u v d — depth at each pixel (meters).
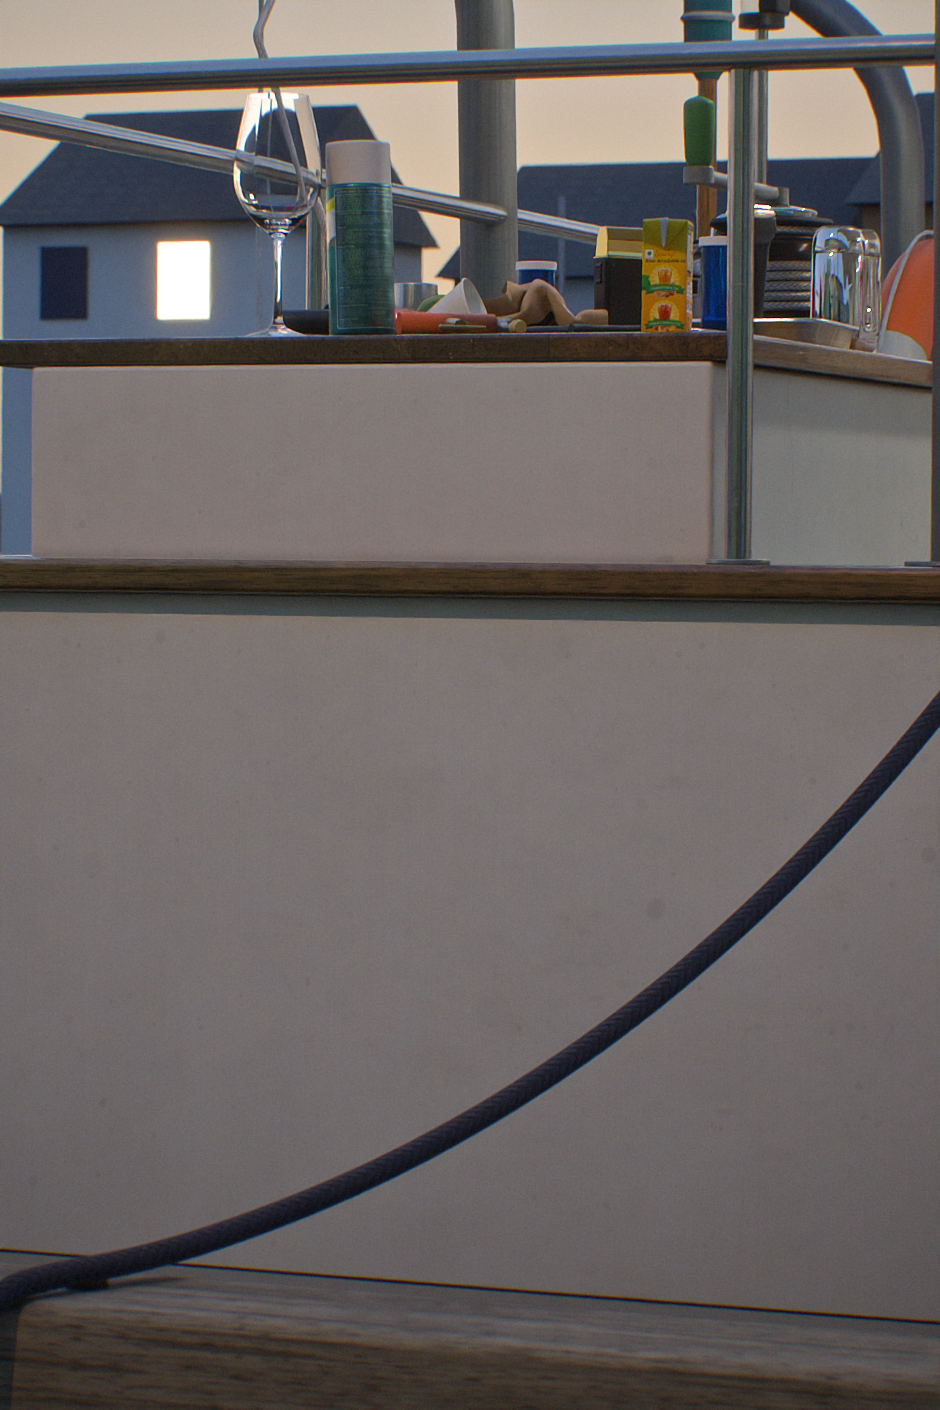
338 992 3.600
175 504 3.778
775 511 3.763
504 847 3.540
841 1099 3.437
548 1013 3.530
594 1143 3.517
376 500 3.706
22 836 3.708
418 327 3.813
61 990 3.698
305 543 3.732
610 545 3.626
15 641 3.706
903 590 3.386
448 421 3.679
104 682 3.675
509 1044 3.543
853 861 3.428
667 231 3.685
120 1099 3.679
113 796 3.674
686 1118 3.487
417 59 3.615
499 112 5.336
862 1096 3.430
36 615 3.698
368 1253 3.596
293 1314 2.638
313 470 3.727
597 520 3.630
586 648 3.509
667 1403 2.513
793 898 3.448
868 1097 3.428
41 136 4.155
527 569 3.506
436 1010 3.567
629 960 3.502
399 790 3.574
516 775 3.535
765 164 6.376
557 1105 3.529
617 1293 3.513
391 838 3.578
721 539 3.618
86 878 3.686
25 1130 3.715
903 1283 3.421
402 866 3.575
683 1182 3.489
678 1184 3.491
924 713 3.239
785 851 3.449
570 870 3.519
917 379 4.131
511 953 3.540
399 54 3.627
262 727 3.620
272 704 3.616
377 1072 3.588
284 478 3.738
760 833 3.457
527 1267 3.542
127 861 3.671
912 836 3.409
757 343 3.639
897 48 3.456
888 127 7.199
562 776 3.520
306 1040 3.612
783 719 3.447
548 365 3.644
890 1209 3.424
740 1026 3.467
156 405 3.782
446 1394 2.566
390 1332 2.588
